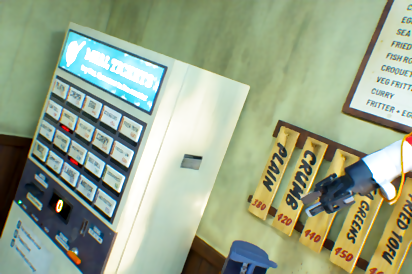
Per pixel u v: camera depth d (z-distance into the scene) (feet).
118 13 7.355
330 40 4.782
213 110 5.020
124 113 4.833
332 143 4.542
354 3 4.667
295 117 4.925
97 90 5.229
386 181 3.375
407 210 3.976
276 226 4.770
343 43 4.681
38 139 5.927
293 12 5.136
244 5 5.626
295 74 5.002
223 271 4.334
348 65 4.610
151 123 4.536
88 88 5.354
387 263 4.013
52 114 5.738
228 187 5.394
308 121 4.815
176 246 5.376
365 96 4.398
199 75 4.706
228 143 5.378
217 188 5.503
